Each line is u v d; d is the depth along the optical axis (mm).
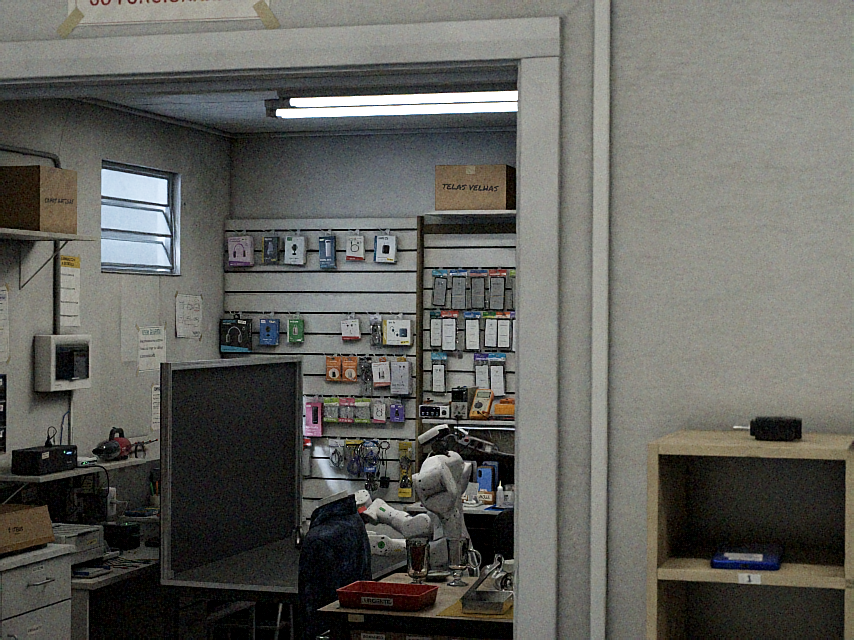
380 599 4976
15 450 6603
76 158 7213
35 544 6119
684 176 2075
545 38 2112
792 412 2037
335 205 8596
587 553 2111
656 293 2085
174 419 6655
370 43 2180
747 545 1966
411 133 8475
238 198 8753
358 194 8559
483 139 8365
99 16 2309
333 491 8516
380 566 6913
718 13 2062
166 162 8044
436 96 6750
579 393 2114
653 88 2086
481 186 8082
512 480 8318
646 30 2088
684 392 2075
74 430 7214
